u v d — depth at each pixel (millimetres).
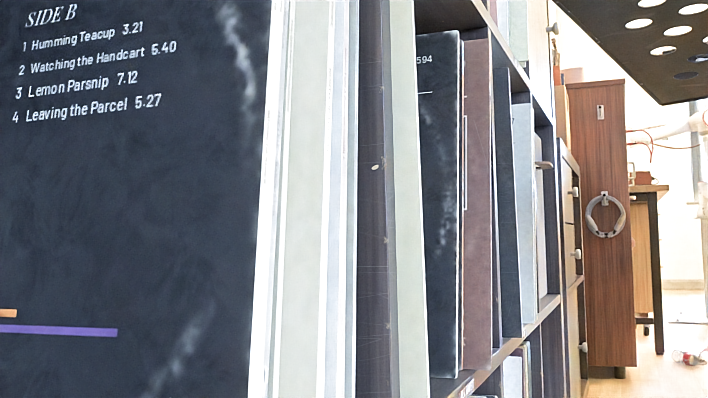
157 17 317
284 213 305
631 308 2437
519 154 976
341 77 370
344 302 367
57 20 342
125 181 305
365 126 404
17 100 341
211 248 281
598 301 2479
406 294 416
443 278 586
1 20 357
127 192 303
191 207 289
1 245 325
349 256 372
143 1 323
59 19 341
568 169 1912
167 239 290
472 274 620
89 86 324
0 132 341
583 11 572
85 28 333
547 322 1387
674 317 4140
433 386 540
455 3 667
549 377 1379
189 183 292
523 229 947
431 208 604
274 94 296
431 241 597
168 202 294
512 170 786
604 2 554
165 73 309
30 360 304
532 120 1010
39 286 311
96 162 313
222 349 270
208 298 277
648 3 6578
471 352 605
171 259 287
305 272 299
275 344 292
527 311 918
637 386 2336
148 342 283
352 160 380
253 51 294
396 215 419
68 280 305
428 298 587
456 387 534
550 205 1397
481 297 613
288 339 296
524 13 968
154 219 295
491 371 665
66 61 333
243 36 297
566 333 1629
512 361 986
